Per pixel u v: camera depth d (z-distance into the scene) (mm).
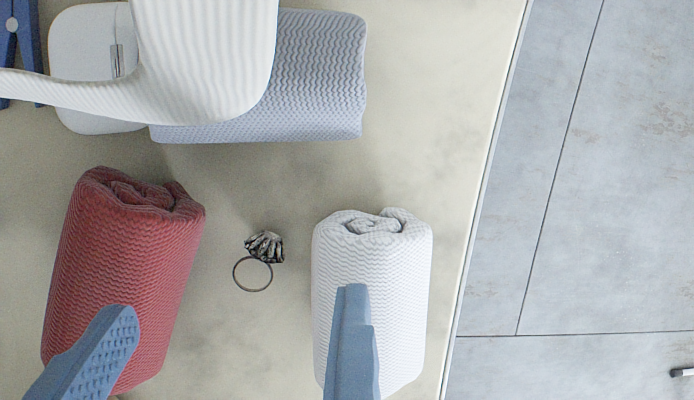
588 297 1506
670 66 1387
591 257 1461
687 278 1728
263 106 166
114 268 147
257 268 225
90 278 142
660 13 1308
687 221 1634
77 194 136
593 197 1393
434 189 268
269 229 223
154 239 156
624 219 1483
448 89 254
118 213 144
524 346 1431
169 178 188
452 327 305
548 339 1473
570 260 1422
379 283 214
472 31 250
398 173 254
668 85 1406
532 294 1387
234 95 94
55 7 135
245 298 226
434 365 304
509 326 1379
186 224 170
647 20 1294
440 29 240
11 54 126
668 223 1589
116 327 132
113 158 170
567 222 1373
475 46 254
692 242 1681
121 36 145
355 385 131
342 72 178
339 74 178
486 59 260
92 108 94
